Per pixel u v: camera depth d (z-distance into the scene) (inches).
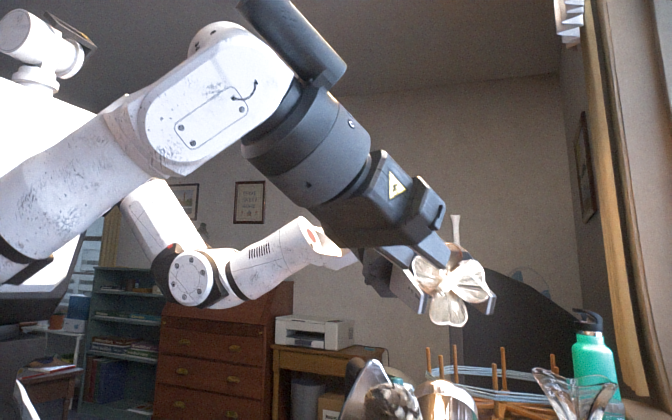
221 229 163.35
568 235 120.96
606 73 56.28
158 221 32.64
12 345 25.78
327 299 142.68
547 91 130.63
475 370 55.65
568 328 72.28
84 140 14.93
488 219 129.50
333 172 15.60
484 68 130.48
